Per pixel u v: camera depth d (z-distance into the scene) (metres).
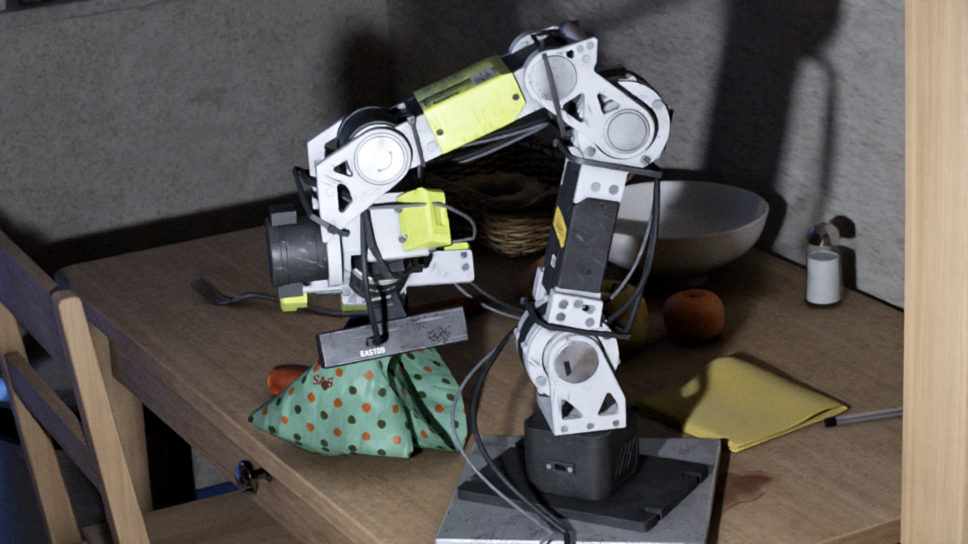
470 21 3.191
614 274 2.562
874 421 2.126
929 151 1.677
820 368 2.261
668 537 1.877
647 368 2.285
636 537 1.880
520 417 2.181
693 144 2.743
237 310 2.510
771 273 2.539
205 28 3.292
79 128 3.239
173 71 3.286
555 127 1.899
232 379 2.312
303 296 1.950
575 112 1.859
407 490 2.033
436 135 1.829
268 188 3.408
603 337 1.909
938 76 1.649
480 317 2.450
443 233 1.835
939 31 1.638
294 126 3.402
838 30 2.439
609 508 1.916
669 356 2.313
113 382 2.677
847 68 2.438
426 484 2.044
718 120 2.684
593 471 1.924
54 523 2.632
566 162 1.914
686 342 2.349
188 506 2.729
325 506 2.030
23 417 2.580
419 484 2.045
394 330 1.923
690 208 2.603
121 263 2.687
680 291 2.497
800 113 2.533
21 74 3.176
